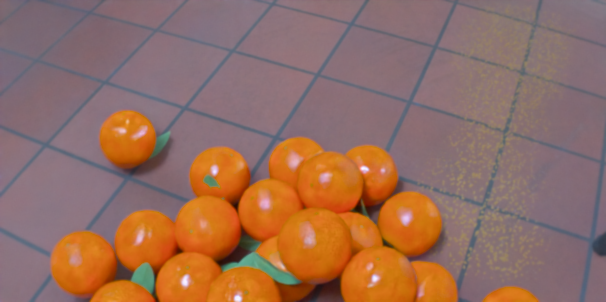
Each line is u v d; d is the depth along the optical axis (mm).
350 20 1102
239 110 945
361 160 774
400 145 895
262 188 728
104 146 817
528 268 752
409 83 987
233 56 1033
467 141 901
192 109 947
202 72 1006
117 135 807
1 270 748
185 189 841
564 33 1087
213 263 684
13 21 1118
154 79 995
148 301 657
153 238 701
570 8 1144
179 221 713
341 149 890
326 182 711
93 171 863
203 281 659
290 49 1045
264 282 620
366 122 927
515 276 744
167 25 1096
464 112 942
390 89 977
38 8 1145
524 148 891
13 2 1164
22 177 855
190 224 703
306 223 625
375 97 964
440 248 775
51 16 1125
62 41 1070
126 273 750
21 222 801
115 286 652
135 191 838
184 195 834
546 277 742
